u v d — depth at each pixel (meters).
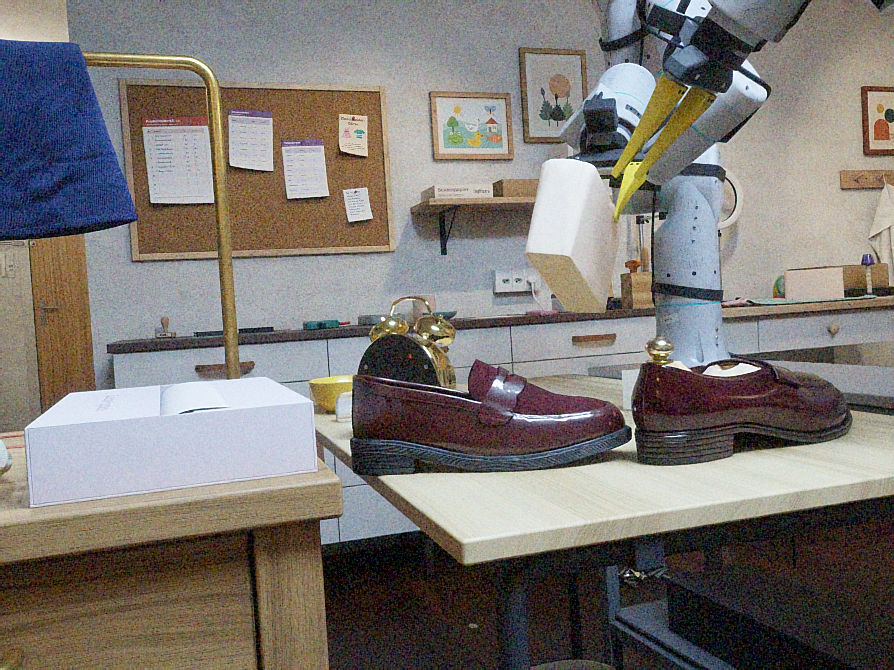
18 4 4.020
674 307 1.567
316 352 2.473
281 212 2.884
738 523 0.612
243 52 2.850
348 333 2.491
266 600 0.551
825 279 3.093
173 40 2.777
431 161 3.067
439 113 3.061
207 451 0.553
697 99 0.952
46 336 7.019
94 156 0.900
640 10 1.432
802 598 1.447
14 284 6.935
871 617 1.351
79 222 0.891
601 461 0.754
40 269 7.000
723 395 0.727
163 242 2.762
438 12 3.070
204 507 0.527
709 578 1.572
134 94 2.730
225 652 0.547
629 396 1.075
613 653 1.691
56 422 0.541
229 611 0.548
